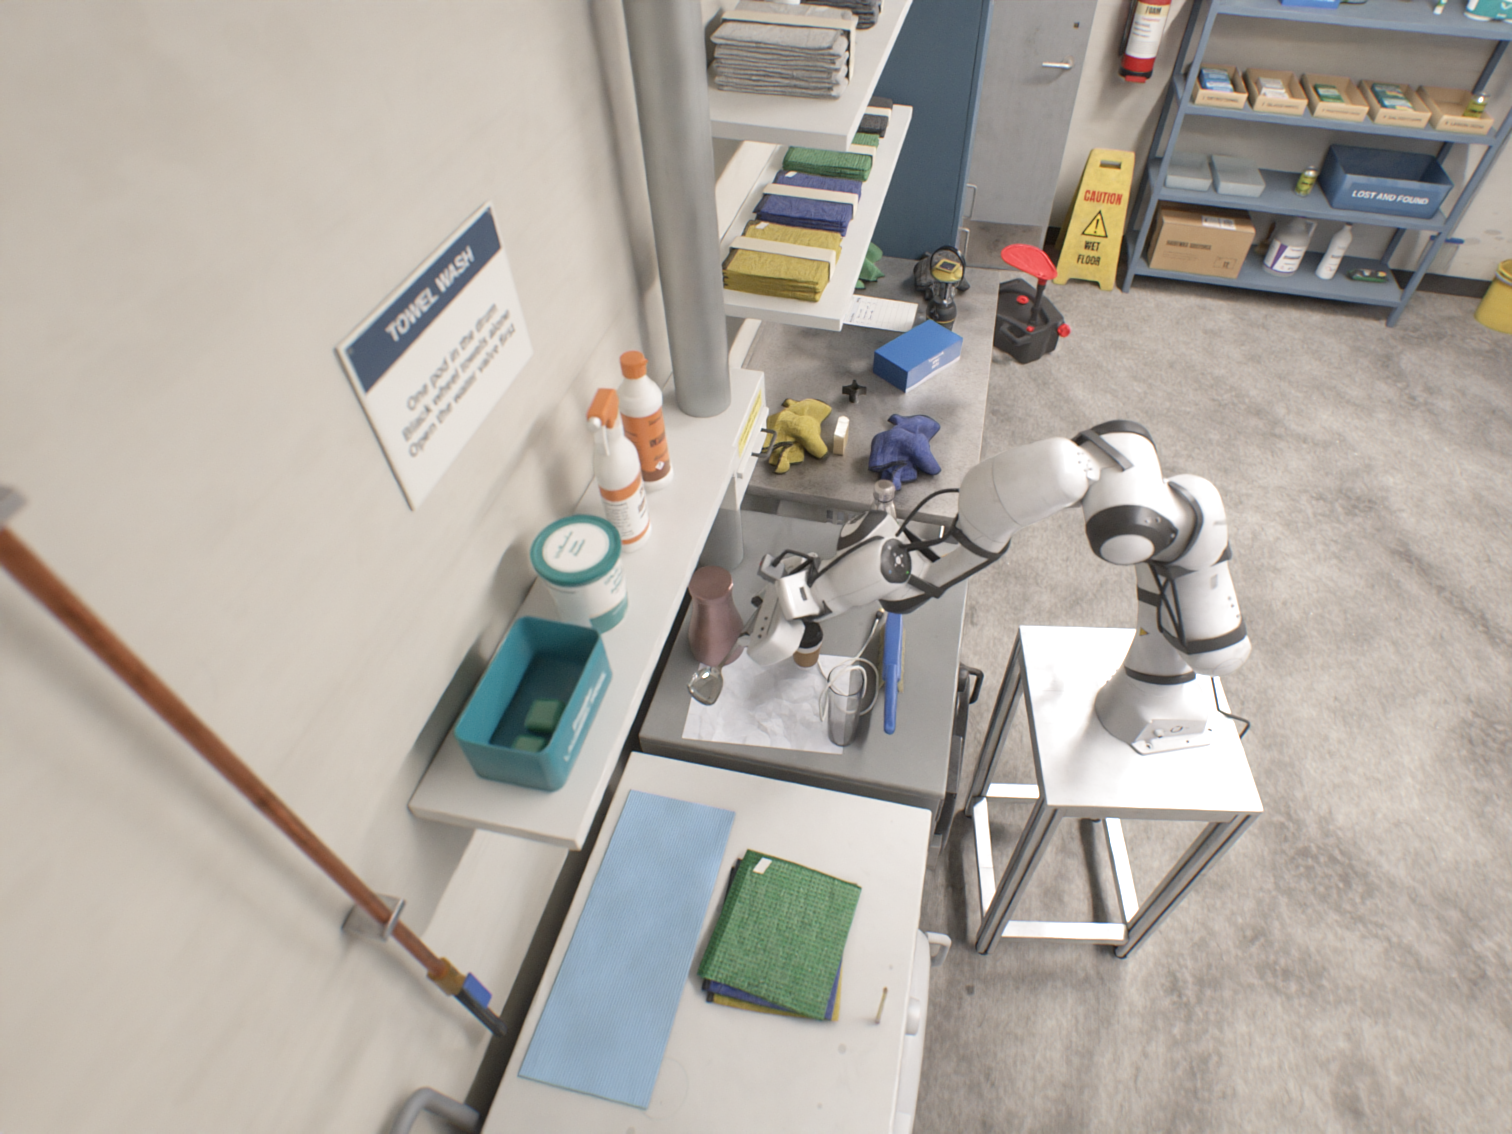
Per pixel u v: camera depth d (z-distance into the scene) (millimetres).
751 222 1747
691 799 1473
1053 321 3743
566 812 947
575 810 949
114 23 509
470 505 983
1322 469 3388
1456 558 3080
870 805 1476
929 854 1811
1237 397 3692
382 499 825
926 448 1948
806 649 1587
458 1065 1183
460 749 995
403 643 896
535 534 1157
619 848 1407
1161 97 3949
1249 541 3104
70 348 513
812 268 1634
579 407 1231
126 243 537
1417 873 2282
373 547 823
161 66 541
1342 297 4045
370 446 795
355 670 825
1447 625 2867
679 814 1450
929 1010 2019
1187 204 4105
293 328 682
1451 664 2757
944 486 1957
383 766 896
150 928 637
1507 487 3350
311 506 732
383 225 766
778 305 1621
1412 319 4167
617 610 1100
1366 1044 1999
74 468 527
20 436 493
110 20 506
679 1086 1185
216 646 656
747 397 1554
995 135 3873
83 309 517
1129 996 2054
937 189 2505
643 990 1263
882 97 2350
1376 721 2602
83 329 519
